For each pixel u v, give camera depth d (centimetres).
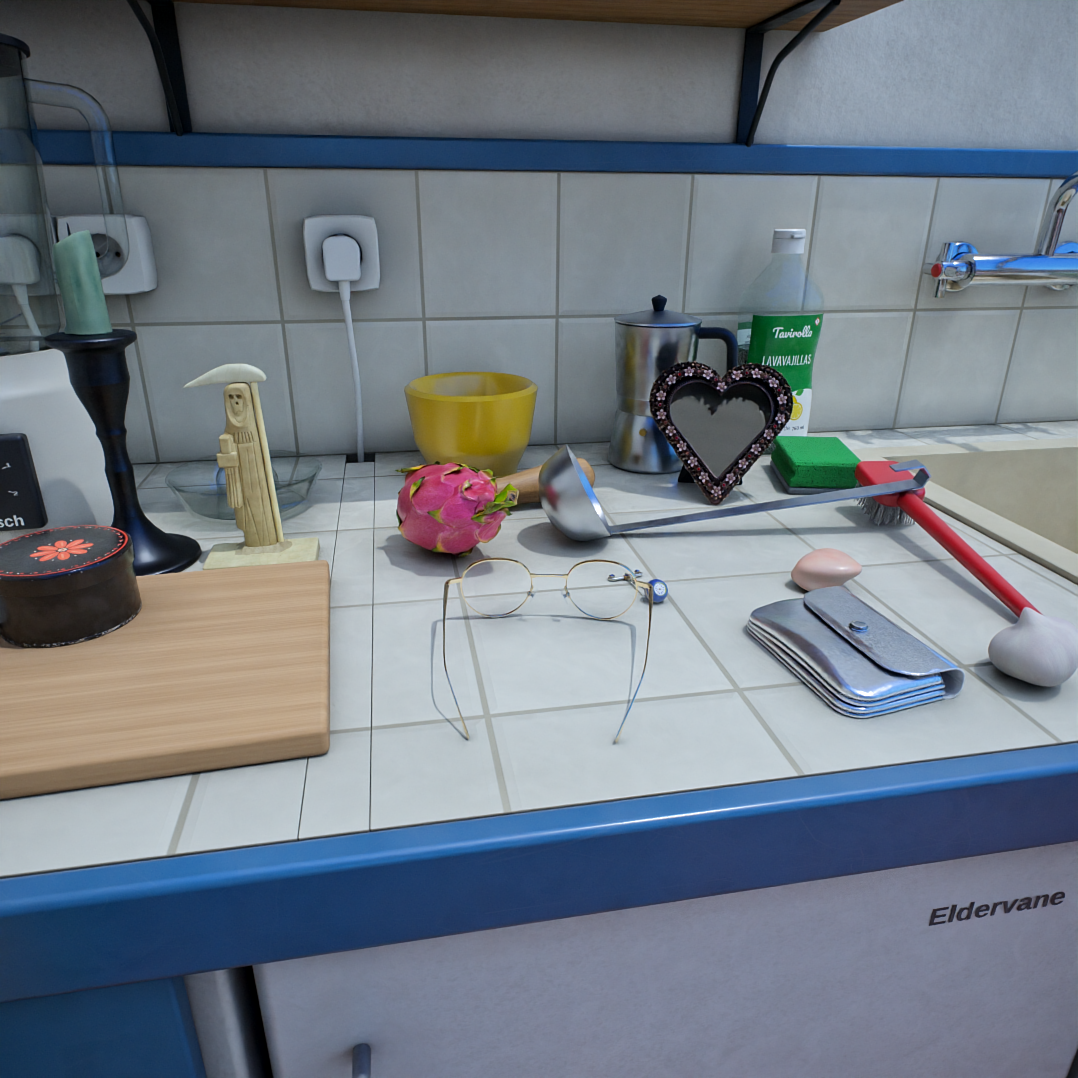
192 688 43.8
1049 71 91.0
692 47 83.3
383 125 80.8
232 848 35.5
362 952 40.2
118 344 56.0
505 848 35.8
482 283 87.3
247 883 33.9
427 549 66.4
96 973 34.2
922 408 103.3
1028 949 50.4
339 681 47.8
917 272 96.0
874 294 96.1
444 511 59.4
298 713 41.7
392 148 80.3
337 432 90.6
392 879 35.3
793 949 46.2
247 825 36.6
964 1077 54.6
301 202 81.0
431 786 39.2
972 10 87.0
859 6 73.9
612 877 37.7
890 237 93.8
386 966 40.8
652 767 40.6
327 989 40.7
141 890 33.2
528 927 41.6
